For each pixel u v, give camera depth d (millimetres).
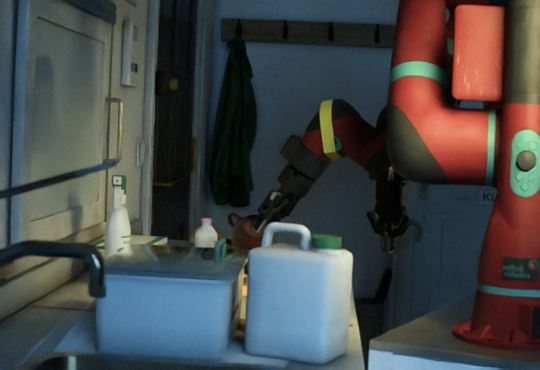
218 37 4529
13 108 1672
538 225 1494
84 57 2089
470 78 1569
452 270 4884
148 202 2913
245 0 4510
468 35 1566
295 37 4485
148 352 1394
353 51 4492
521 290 1488
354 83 4500
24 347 1412
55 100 1880
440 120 1600
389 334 1557
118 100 2274
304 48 4506
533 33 1490
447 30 1907
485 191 4841
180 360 1384
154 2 2873
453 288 4889
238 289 1570
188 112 3848
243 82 4413
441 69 1680
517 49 1503
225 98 4402
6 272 1583
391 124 1645
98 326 1398
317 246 1412
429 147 1589
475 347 1475
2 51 1594
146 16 2861
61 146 1942
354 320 1742
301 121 4527
